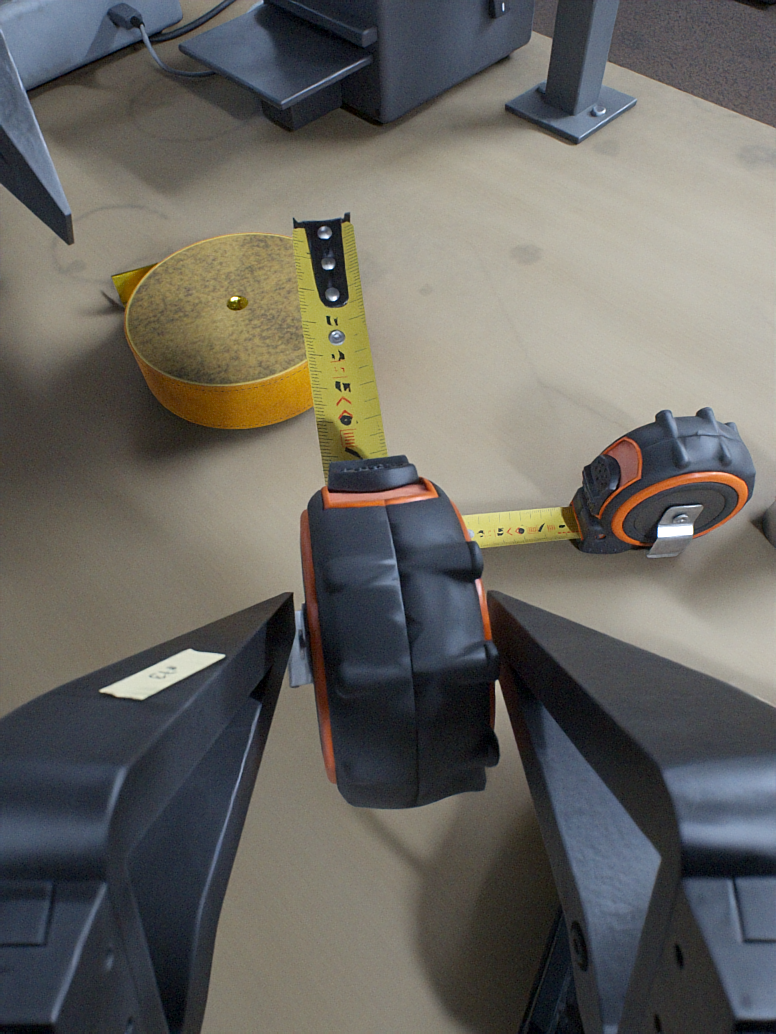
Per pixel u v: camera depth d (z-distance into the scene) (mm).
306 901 261
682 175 488
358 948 253
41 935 64
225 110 559
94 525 354
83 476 371
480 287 436
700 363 395
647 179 488
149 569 339
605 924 95
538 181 492
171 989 93
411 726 118
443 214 477
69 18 556
